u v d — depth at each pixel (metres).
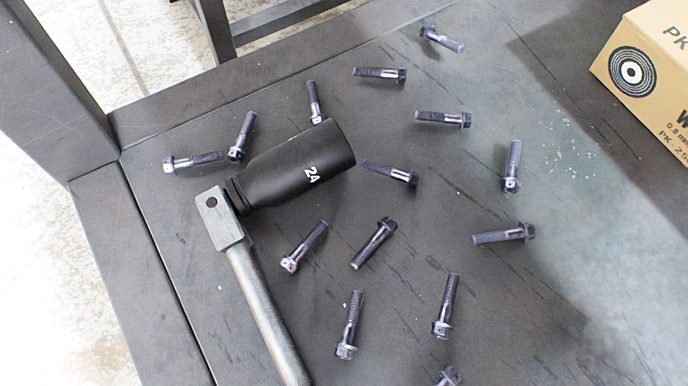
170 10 0.770
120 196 0.369
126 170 0.378
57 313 0.571
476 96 0.408
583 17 0.445
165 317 0.331
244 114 0.400
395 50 0.429
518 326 0.329
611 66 0.396
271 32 0.590
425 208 0.365
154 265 0.347
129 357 0.551
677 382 0.315
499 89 0.411
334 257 0.349
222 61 0.585
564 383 0.314
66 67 0.330
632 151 0.386
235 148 0.370
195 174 0.377
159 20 0.761
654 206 0.367
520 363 0.319
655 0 0.370
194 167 0.379
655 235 0.357
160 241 0.354
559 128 0.395
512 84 0.413
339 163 0.342
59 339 0.559
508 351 0.322
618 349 0.323
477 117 0.399
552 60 0.424
